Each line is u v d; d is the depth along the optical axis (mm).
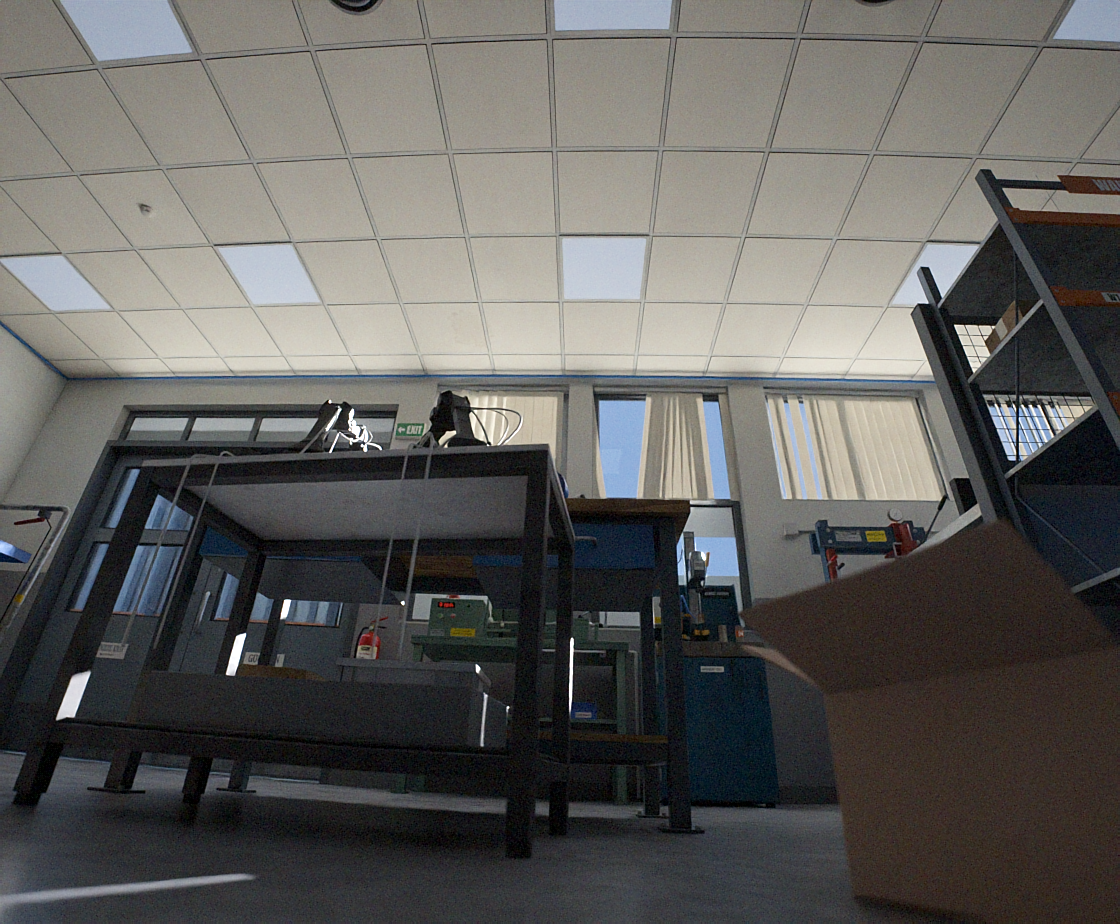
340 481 1196
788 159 3174
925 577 468
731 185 3344
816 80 2786
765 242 3690
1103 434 1395
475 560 1679
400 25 2649
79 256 3949
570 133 3113
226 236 3788
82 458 4819
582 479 4520
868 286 3960
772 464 4515
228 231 3751
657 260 3871
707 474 4551
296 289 4205
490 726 1115
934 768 513
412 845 878
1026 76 2681
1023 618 443
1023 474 1592
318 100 2977
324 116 3055
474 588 2290
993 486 1657
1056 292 1442
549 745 1440
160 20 2619
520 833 808
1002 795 457
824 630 572
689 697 3164
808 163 3187
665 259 3860
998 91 2756
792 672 692
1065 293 1439
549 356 4799
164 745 940
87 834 697
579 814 1935
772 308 4203
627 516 1734
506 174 3350
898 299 4041
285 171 3355
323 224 3694
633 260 3875
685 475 4553
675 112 2980
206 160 3291
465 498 1327
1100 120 2832
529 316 4395
